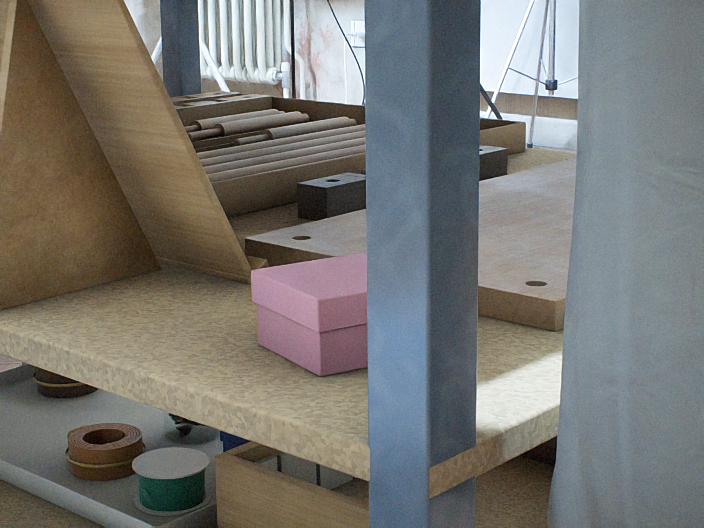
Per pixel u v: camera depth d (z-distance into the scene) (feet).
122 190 2.883
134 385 2.281
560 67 12.547
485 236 2.962
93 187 2.769
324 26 14.638
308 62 14.900
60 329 2.511
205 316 2.585
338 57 14.586
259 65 14.790
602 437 1.736
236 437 4.315
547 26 12.598
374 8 1.770
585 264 1.699
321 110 5.015
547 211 3.214
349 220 3.142
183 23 5.439
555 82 11.706
